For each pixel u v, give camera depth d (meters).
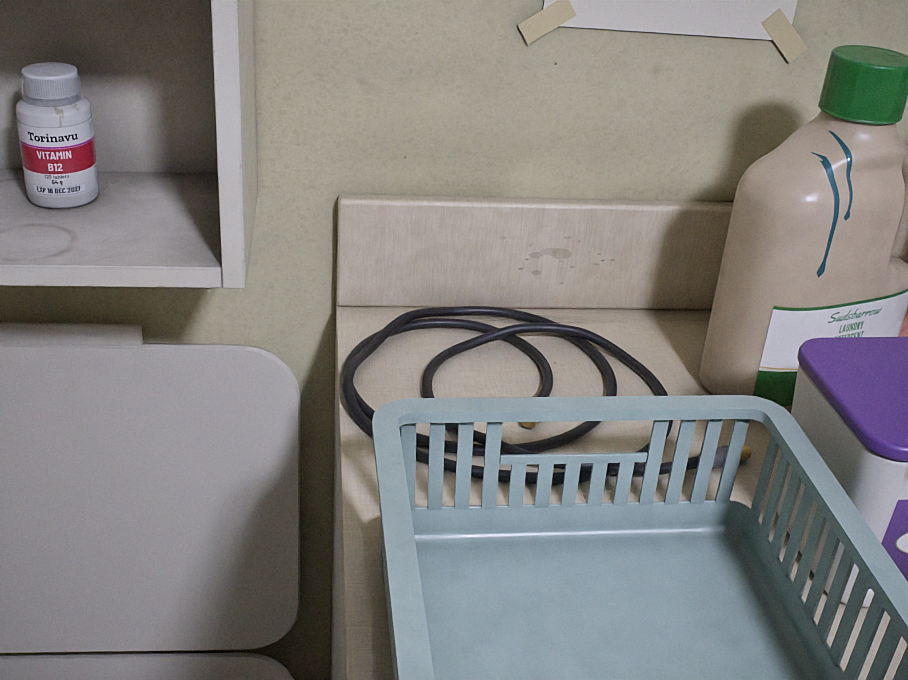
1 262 0.739
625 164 0.938
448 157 0.919
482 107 0.901
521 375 0.879
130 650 1.073
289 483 1.013
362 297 0.955
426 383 0.843
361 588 0.655
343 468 0.757
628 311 0.987
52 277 0.744
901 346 0.695
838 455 0.642
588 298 0.978
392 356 0.892
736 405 0.670
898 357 0.682
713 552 0.700
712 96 0.915
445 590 0.654
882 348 0.691
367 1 0.850
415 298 0.961
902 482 0.609
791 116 0.931
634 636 0.631
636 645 0.625
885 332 0.845
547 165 0.932
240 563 1.043
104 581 1.038
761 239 0.784
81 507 1.004
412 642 0.483
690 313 0.991
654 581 0.673
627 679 0.602
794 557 0.642
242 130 0.717
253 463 1.001
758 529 0.689
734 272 0.815
